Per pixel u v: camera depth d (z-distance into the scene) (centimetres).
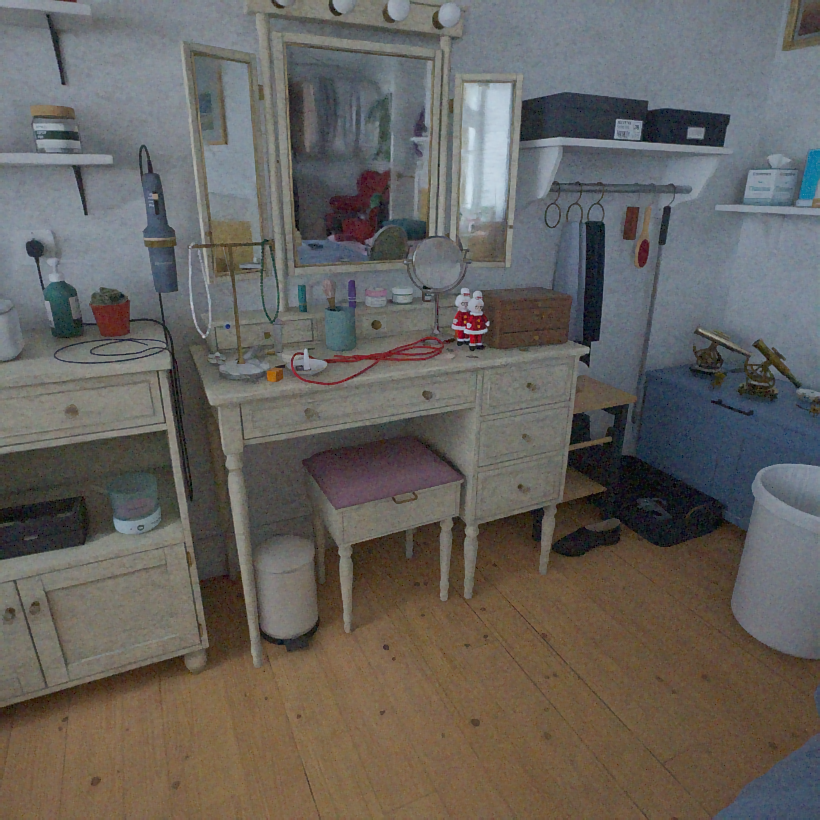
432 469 155.3
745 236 234.2
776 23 207.8
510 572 185.8
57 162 119.0
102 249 141.1
